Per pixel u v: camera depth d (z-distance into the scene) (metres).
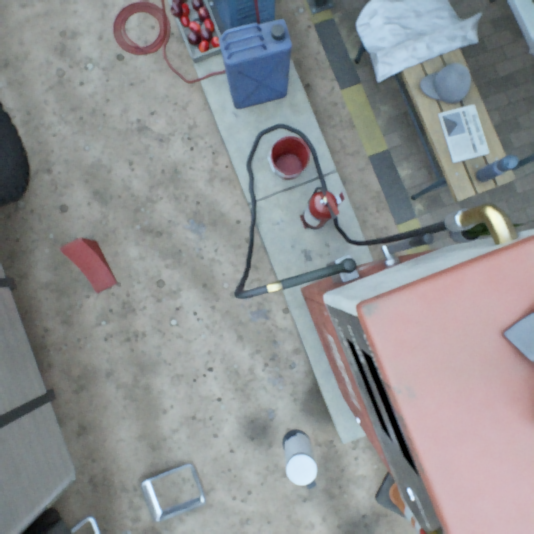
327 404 1.936
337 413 1.928
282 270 1.963
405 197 2.127
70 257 1.979
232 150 1.992
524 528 0.495
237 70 1.635
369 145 2.142
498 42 2.172
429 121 1.696
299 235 1.971
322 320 1.315
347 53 2.166
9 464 1.267
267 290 1.015
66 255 1.962
